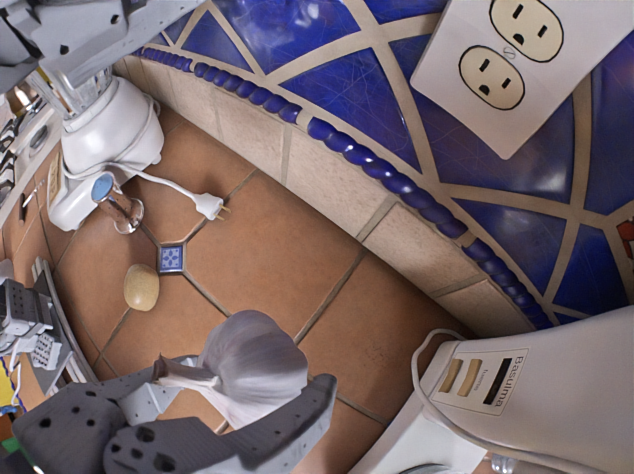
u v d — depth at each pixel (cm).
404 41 9.5
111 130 19.8
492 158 11.6
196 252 27.1
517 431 7.9
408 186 18.0
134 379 6.9
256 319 10.7
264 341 9.4
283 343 9.8
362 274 29.0
